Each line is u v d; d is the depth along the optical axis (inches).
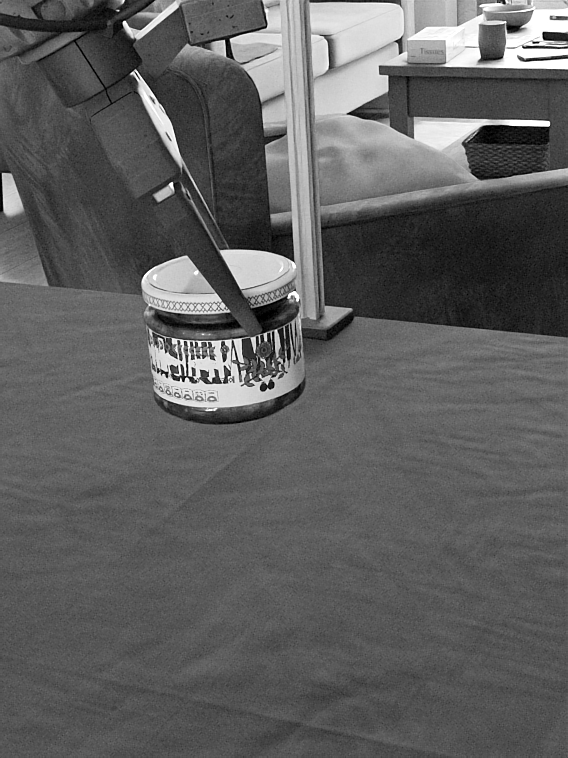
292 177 54.73
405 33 223.66
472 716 32.96
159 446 47.49
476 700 33.52
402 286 95.72
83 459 46.91
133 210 90.75
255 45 187.24
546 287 102.45
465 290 98.83
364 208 92.82
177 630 37.06
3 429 49.51
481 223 96.78
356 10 213.67
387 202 93.95
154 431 48.63
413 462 45.29
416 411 48.89
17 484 45.48
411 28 225.04
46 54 30.52
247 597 38.36
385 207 93.33
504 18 186.10
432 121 226.45
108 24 30.16
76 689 34.88
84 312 60.20
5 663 36.11
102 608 38.27
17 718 33.92
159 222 89.10
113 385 52.61
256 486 44.38
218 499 43.72
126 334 57.47
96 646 36.58
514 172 173.74
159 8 192.10
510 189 97.62
